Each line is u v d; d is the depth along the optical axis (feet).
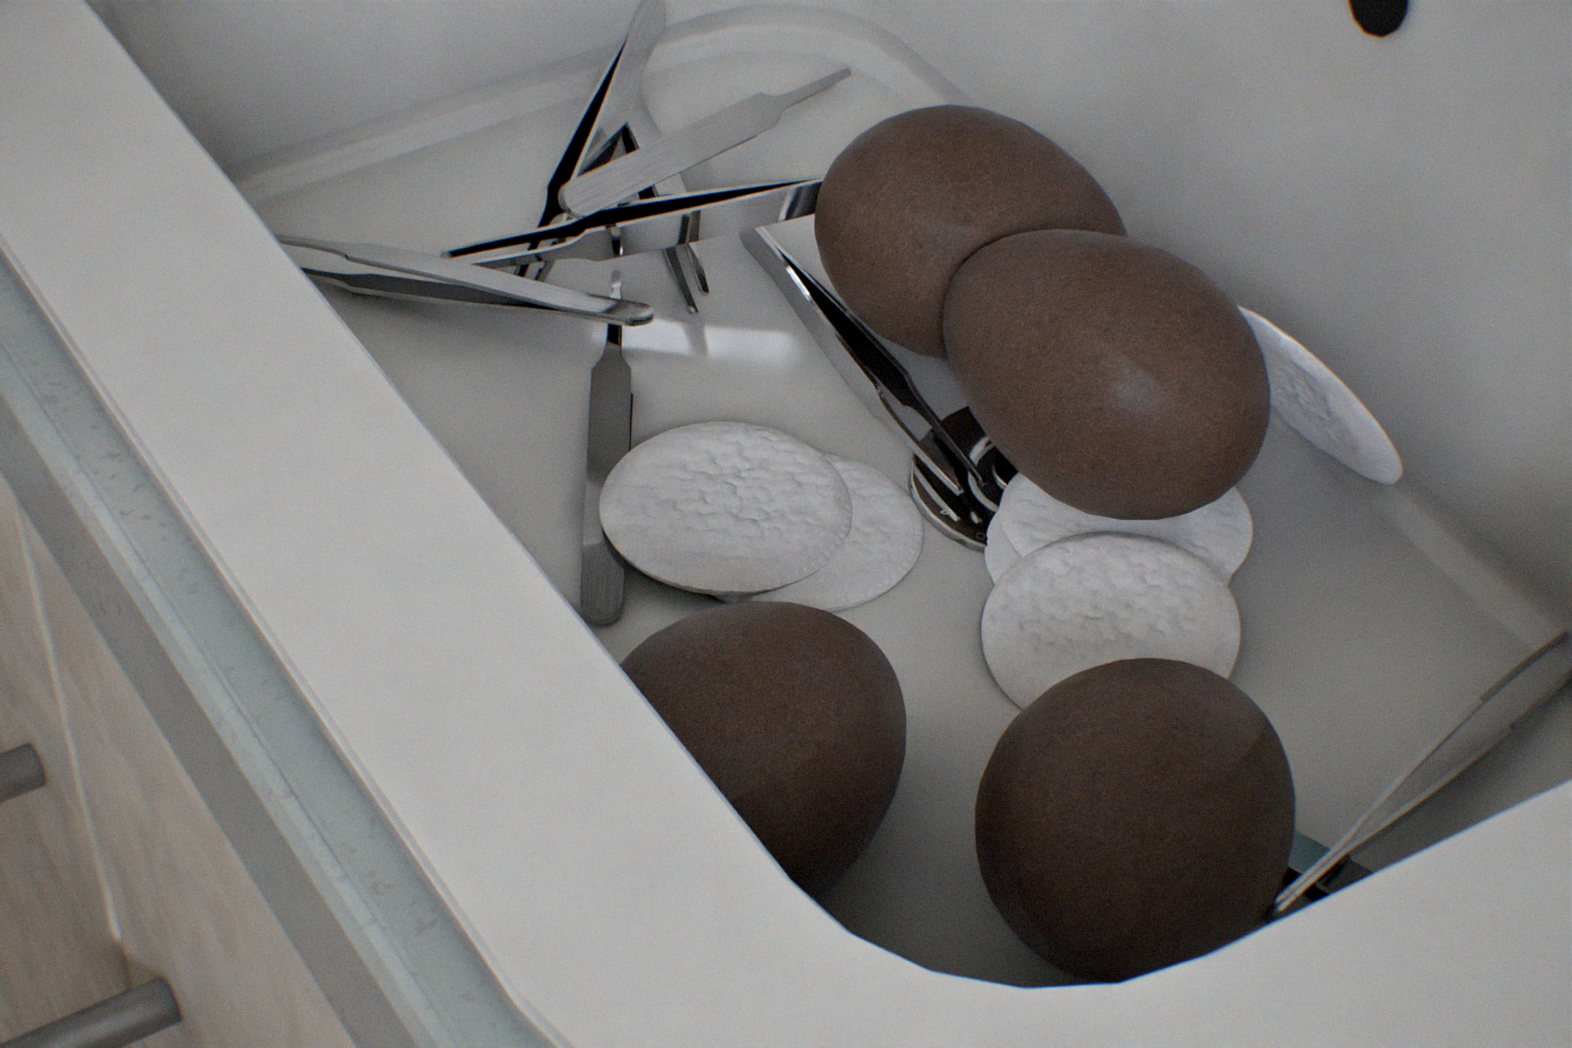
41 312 1.694
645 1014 1.292
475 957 1.335
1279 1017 1.287
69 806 2.074
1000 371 2.162
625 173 2.490
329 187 2.619
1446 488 2.248
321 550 1.523
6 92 1.849
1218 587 2.166
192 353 1.648
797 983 1.304
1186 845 1.799
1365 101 2.245
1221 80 2.380
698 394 2.394
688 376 2.412
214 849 1.658
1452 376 2.220
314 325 1.666
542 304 2.412
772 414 2.374
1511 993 1.295
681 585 2.196
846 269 2.319
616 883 1.350
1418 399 2.256
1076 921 1.810
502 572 1.509
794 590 2.200
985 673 2.148
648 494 2.254
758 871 1.354
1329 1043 1.276
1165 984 1.302
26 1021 2.757
